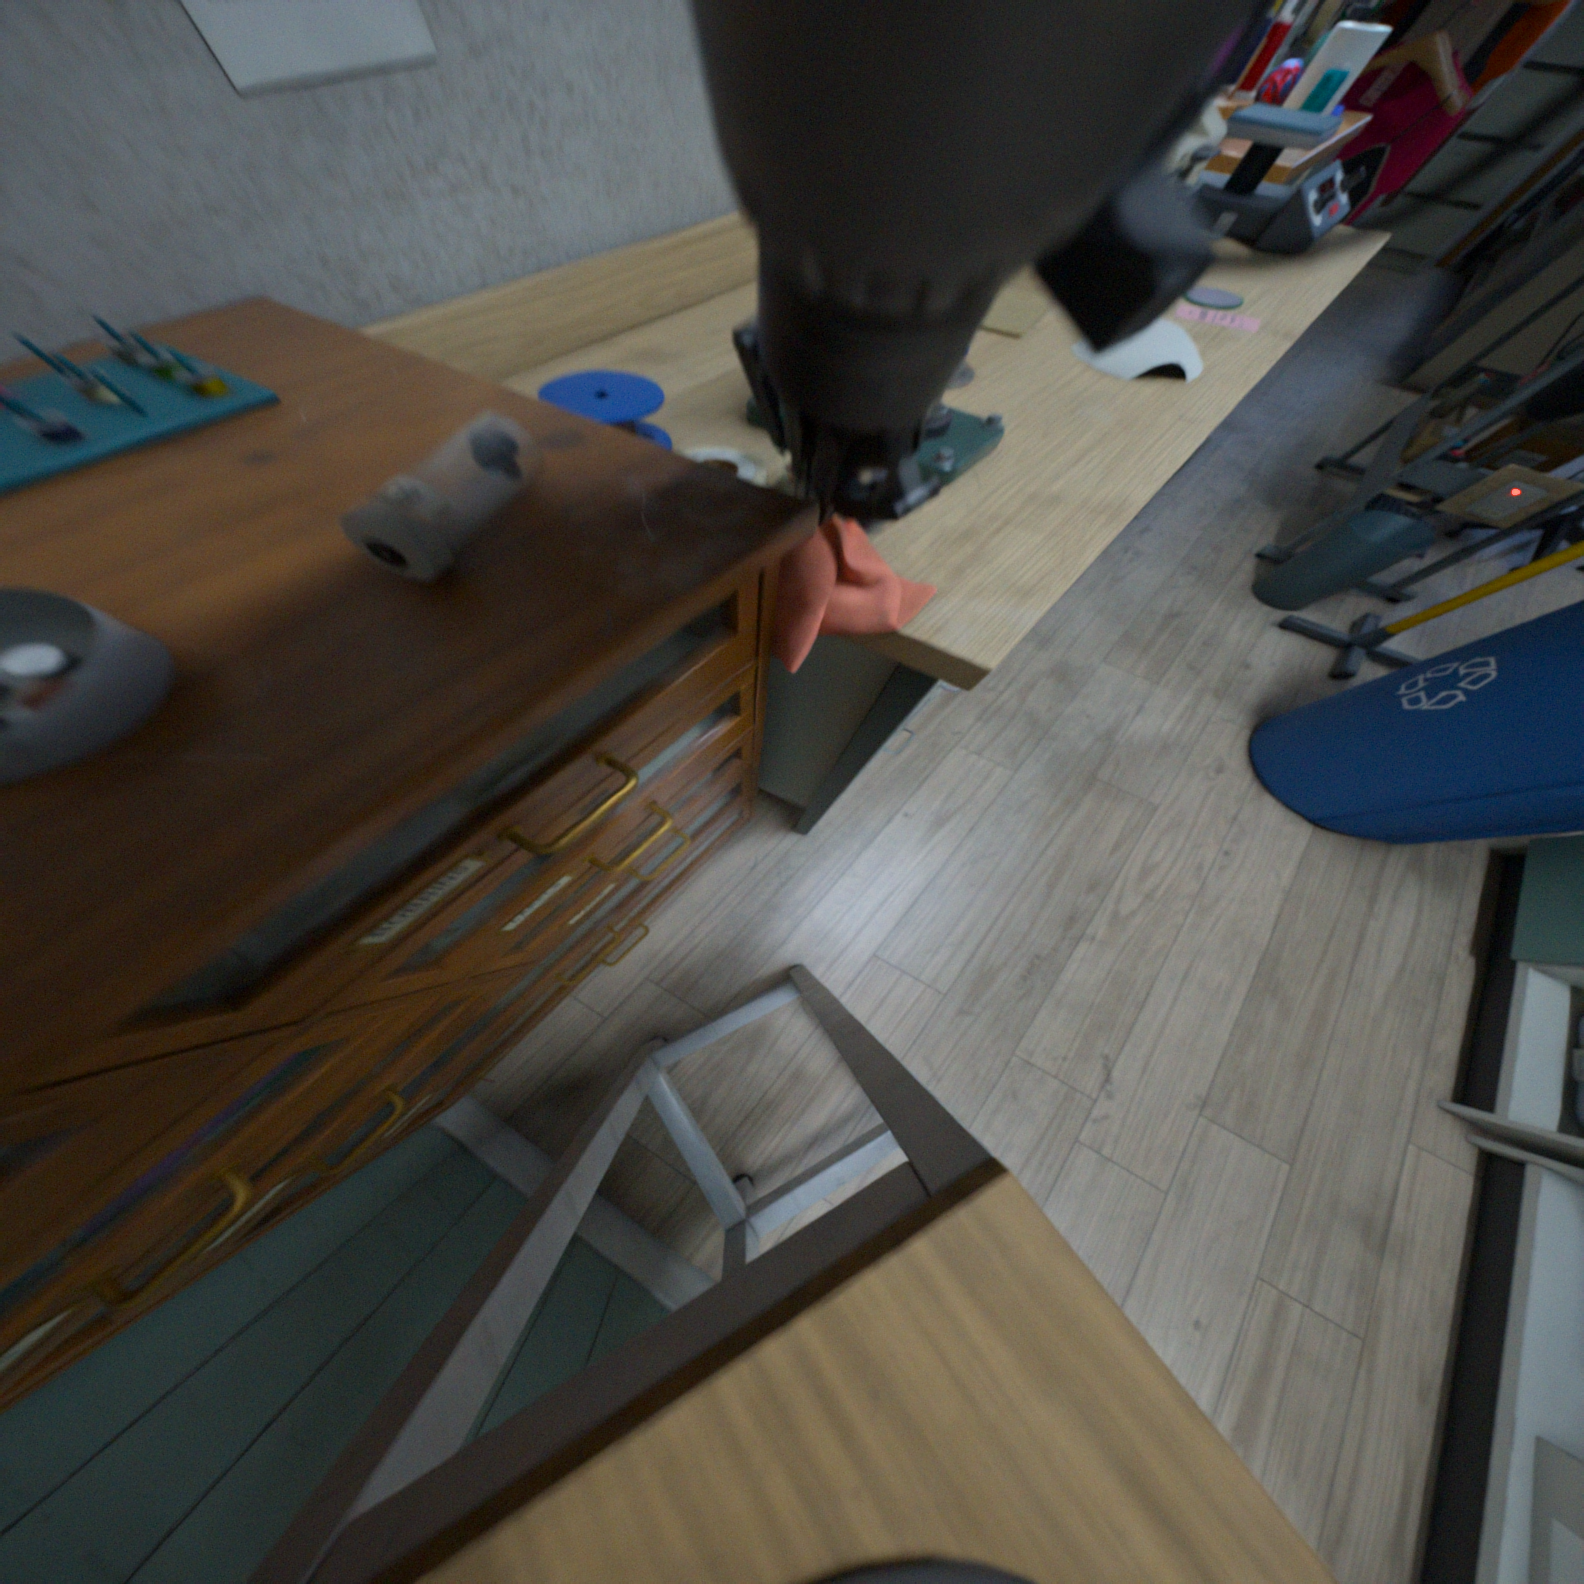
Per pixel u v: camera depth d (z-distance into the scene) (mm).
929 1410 176
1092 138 80
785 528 228
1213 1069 932
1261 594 1536
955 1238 199
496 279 400
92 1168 204
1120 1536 165
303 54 269
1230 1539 165
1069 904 1070
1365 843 1167
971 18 63
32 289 260
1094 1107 896
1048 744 1264
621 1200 808
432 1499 183
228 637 184
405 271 358
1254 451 1961
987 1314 189
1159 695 1354
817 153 84
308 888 158
